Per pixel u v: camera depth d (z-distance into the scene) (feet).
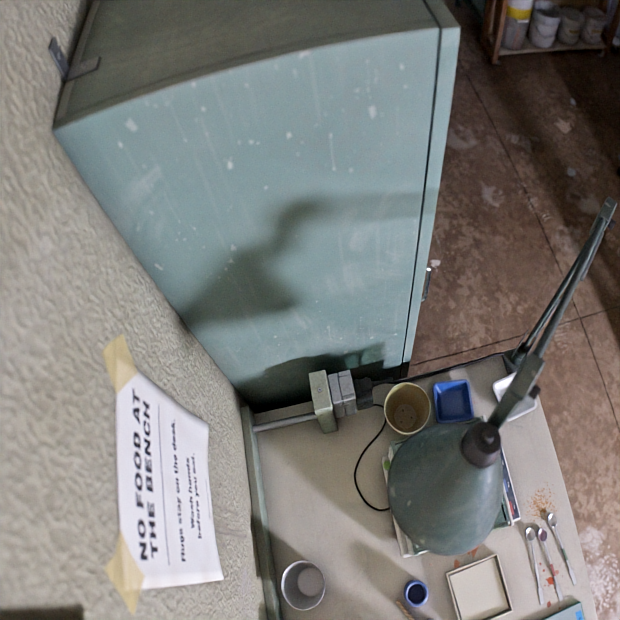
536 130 8.266
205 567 1.801
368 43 1.225
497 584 2.679
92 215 1.427
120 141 1.301
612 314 6.551
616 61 9.173
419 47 1.264
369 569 2.837
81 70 1.299
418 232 2.112
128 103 1.201
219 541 2.086
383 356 3.212
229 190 1.599
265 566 2.715
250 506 2.856
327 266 2.137
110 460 1.260
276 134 1.439
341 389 2.816
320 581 2.817
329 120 1.437
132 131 1.285
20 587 0.721
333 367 3.183
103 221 1.510
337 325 2.661
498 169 7.898
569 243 7.147
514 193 7.649
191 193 1.566
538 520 2.856
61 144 1.239
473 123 8.424
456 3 10.211
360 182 1.713
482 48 9.423
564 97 8.649
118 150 1.327
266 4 1.342
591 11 8.661
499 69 9.101
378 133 1.526
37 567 0.797
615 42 9.040
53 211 1.170
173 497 1.666
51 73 1.204
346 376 2.848
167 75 1.225
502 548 2.807
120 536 1.190
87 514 1.061
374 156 1.614
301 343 2.759
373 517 2.982
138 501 1.371
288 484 3.120
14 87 0.993
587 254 1.770
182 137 1.357
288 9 1.316
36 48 1.110
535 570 2.709
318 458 3.183
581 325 6.527
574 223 7.305
